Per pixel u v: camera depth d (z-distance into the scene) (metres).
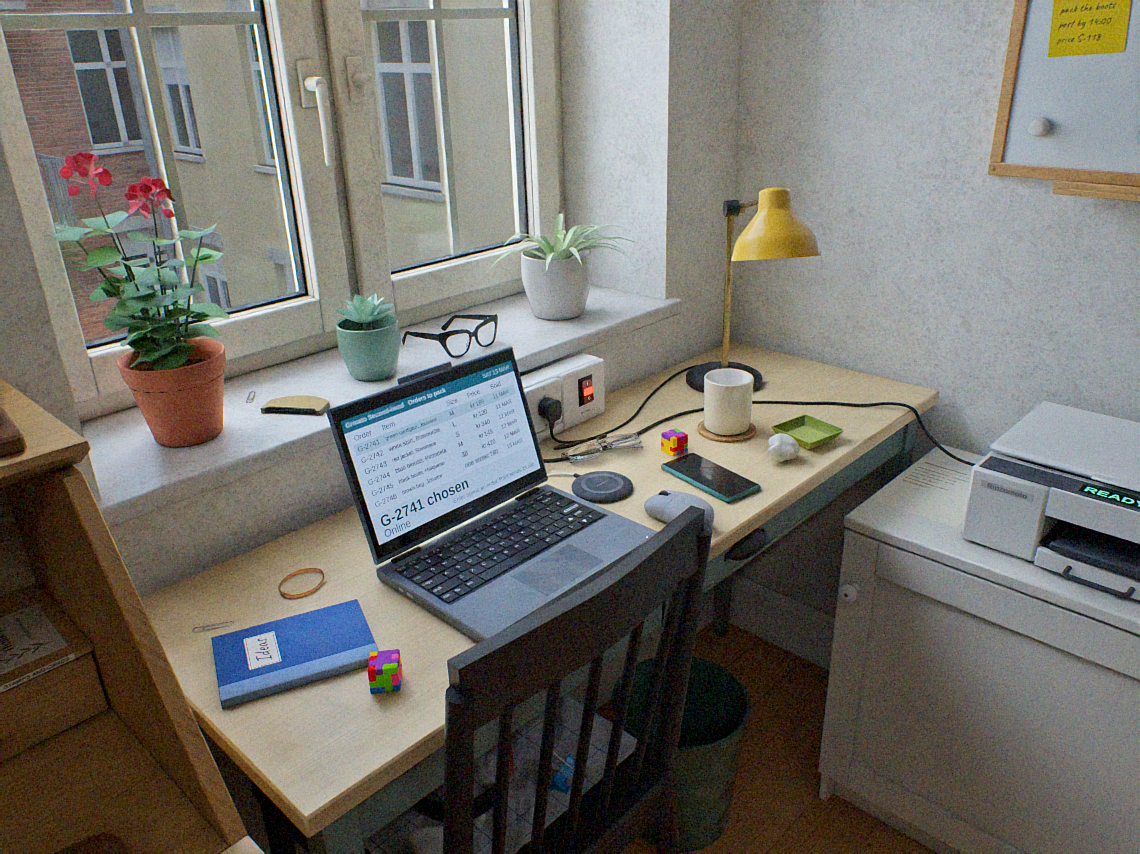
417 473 1.191
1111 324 1.468
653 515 1.273
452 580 1.121
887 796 1.608
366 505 1.138
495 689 0.827
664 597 1.000
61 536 0.866
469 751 0.826
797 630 2.124
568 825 1.091
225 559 1.239
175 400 1.183
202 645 1.045
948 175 1.572
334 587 1.146
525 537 1.212
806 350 1.885
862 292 1.755
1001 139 1.477
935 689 1.473
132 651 0.814
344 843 0.890
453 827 0.869
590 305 1.788
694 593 1.075
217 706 0.949
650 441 1.518
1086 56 1.363
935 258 1.634
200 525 1.198
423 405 1.200
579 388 1.561
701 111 1.732
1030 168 1.461
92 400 1.316
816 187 1.752
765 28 1.721
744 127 1.820
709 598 2.239
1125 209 1.403
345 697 0.956
